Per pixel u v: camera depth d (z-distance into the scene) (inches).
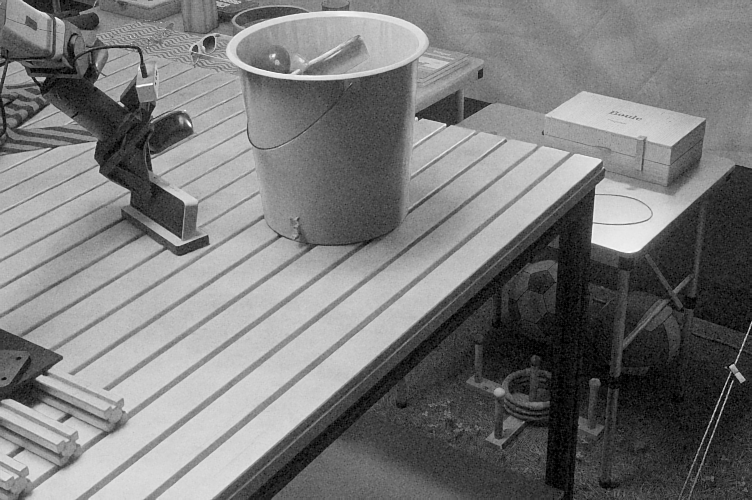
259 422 49.24
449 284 58.89
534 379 104.33
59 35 57.76
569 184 68.71
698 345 114.87
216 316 56.85
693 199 89.86
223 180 70.65
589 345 115.44
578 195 69.16
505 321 119.81
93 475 46.50
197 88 84.71
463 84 108.34
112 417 48.81
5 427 48.67
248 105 60.99
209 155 74.02
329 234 62.47
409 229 64.29
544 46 120.95
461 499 82.57
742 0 106.80
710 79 110.22
